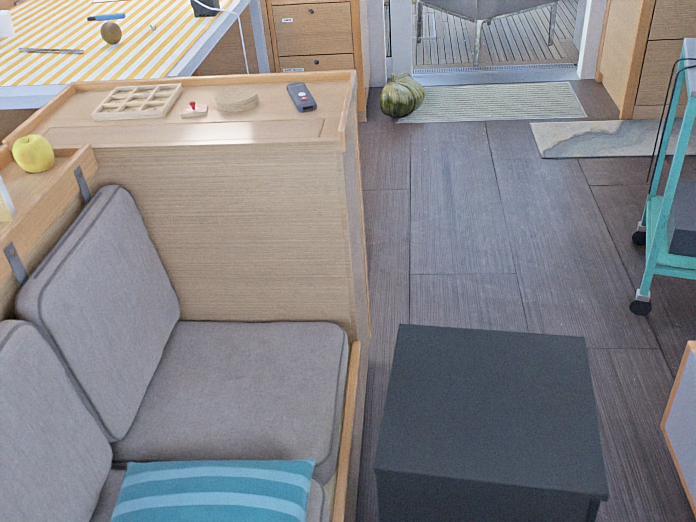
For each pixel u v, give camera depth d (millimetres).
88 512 1134
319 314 1618
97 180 1436
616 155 3082
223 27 2445
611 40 3547
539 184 2927
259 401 1396
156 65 2058
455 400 1159
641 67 3230
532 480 1016
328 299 1587
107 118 1500
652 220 2243
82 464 1128
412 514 1123
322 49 3365
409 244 2616
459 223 2715
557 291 2311
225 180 1408
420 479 1050
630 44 3232
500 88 3873
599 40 3760
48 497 1037
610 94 3663
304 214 1444
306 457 1282
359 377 1699
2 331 1010
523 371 1204
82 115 1541
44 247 1231
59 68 2105
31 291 1094
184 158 1384
